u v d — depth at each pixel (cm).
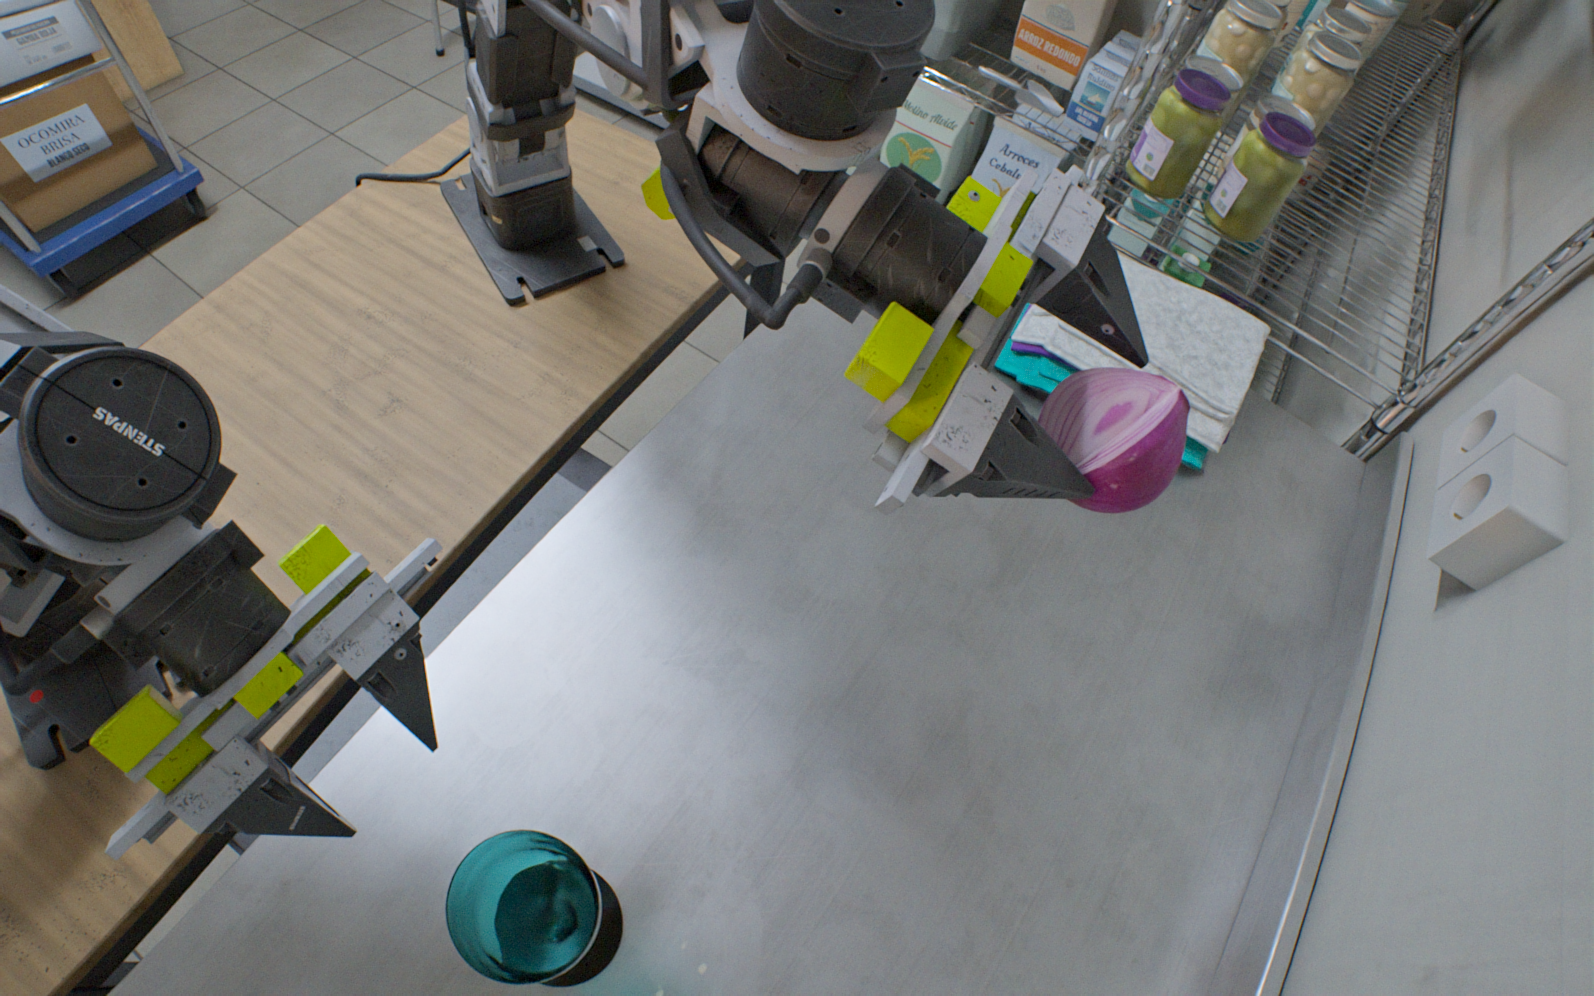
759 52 26.1
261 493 61.8
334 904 47.2
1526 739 39.6
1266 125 75.6
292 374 68.2
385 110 231.2
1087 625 64.9
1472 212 90.5
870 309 34.5
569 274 76.8
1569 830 34.1
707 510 66.1
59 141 162.3
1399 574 63.7
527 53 56.9
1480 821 39.4
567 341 73.7
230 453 63.3
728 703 58.1
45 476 21.5
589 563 62.4
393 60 246.4
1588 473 46.7
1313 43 84.7
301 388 67.5
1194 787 58.6
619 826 52.6
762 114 28.0
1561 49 92.0
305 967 44.9
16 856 45.4
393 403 67.9
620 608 60.8
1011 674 61.9
